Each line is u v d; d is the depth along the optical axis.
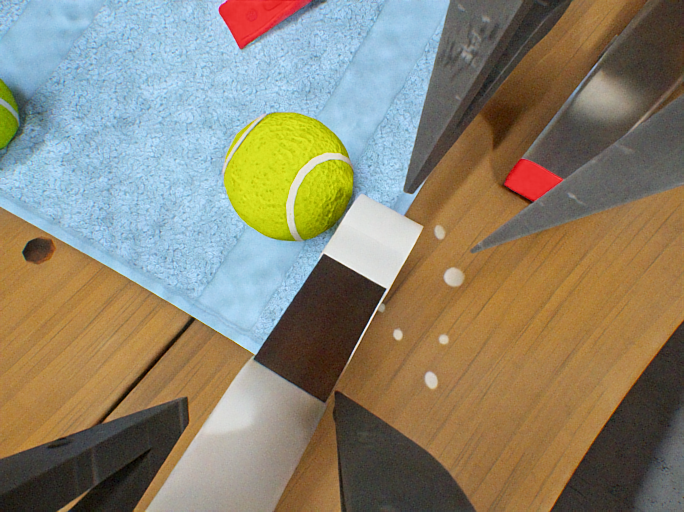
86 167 0.251
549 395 0.198
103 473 0.101
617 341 0.200
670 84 0.176
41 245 0.246
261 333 0.216
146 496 0.209
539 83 0.235
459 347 0.207
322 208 0.178
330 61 0.249
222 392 0.216
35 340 0.235
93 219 0.243
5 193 0.252
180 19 0.269
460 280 0.215
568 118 0.191
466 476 0.194
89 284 0.239
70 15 0.277
